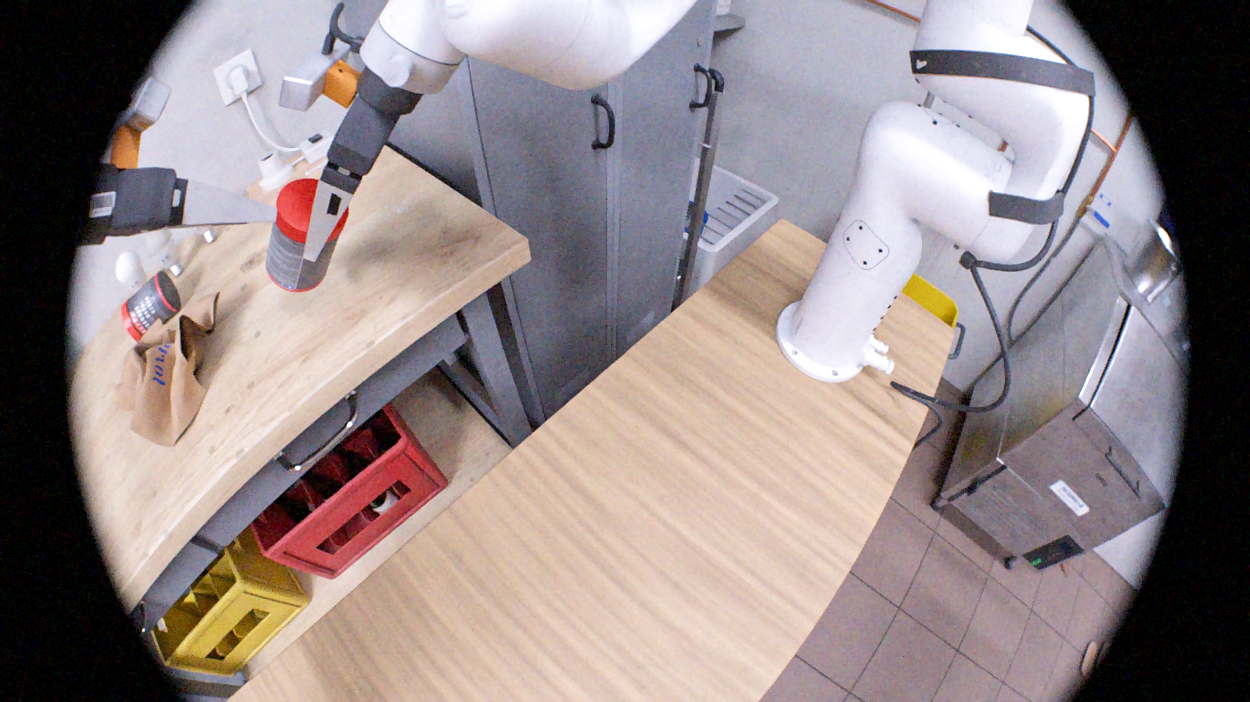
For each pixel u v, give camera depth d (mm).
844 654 952
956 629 950
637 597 351
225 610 528
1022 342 1081
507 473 414
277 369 387
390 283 463
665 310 1463
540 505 397
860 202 339
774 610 343
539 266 825
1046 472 762
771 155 1509
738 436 446
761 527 390
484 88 496
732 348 513
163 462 303
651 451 434
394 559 354
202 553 362
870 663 927
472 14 160
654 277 1248
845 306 413
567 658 316
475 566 359
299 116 623
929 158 267
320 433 473
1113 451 563
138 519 255
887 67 992
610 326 1216
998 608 965
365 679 282
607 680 307
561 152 683
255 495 419
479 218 533
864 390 484
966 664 873
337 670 281
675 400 469
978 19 172
